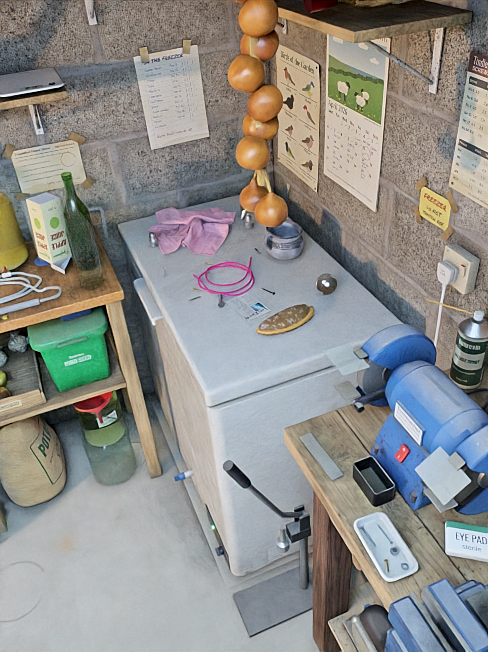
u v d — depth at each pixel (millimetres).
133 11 1756
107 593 1883
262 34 823
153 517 2096
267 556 1856
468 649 739
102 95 1852
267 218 961
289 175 2111
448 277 1324
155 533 2044
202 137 2048
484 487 928
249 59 853
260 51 850
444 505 906
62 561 1983
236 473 1383
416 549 985
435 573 949
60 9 1683
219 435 1463
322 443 1179
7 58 1699
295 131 1956
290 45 1824
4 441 1950
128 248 1947
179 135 2015
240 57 858
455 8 1135
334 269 1737
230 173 2172
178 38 1846
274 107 877
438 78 1251
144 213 2129
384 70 1411
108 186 2022
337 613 1551
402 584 938
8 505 2179
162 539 2024
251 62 851
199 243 1911
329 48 1612
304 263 1775
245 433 1491
